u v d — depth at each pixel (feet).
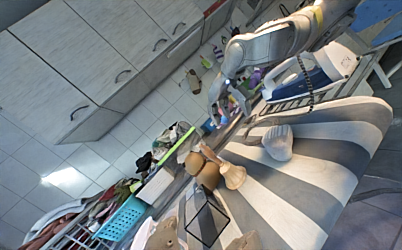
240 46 0.571
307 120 0.874
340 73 0.862
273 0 4.142
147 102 3.247
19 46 1.903
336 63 0.871
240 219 0.703
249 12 3.971
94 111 2.140
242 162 1.129
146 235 0.652
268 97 1.588
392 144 2.155
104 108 2.285
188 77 3.255
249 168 0.984
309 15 0.514
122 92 2.348
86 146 2.930
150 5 2.342
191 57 3.526
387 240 1.546
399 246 1.462
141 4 2.306
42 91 1.960
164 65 2.806
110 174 3.035
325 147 0.628
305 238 0.467
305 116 0.922
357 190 2.073
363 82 2.698
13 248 2.614
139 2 2.299
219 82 0.784
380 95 2.940
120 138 3.094
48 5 1.991
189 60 3.512
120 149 3.091
